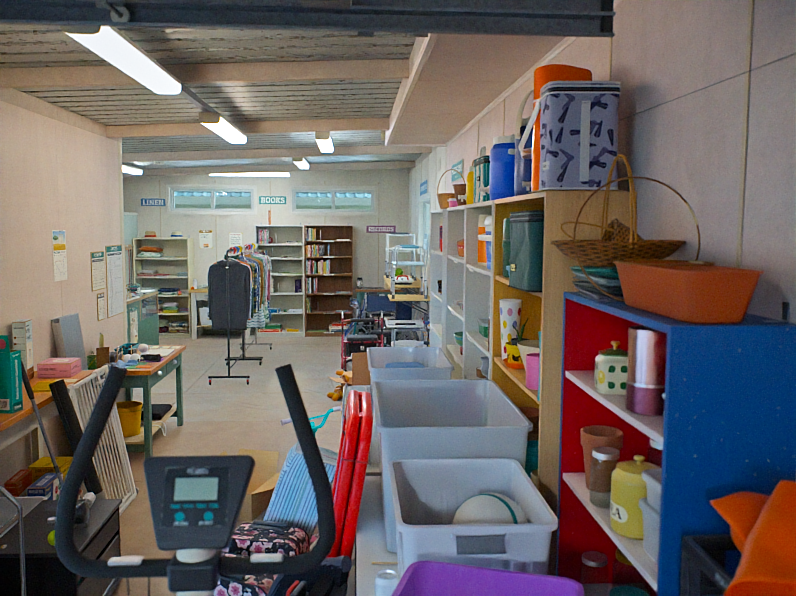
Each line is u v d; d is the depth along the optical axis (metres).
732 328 1.499
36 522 3.509
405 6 1.834
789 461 1.535
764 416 1.522
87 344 5.849
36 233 4.909
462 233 4.912
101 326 6.173
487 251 3.622
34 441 4.780
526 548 1.868
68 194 5.460
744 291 1.505
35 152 4.894
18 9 1.779
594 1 1.861
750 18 1.711
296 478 3.434
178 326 12.075
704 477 1.527
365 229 12.489
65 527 1.359
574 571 2.327
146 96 5.013
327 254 12.481
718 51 1.872
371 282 12.582
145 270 12.214
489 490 2.368
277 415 7.245
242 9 1.805
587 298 2.051
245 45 3.706
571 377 2.201
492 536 1.838
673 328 1.492
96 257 6.032
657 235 2.249
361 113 6.127
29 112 4.804
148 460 1.397
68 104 5.204
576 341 2.256
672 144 2.143
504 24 1.852
